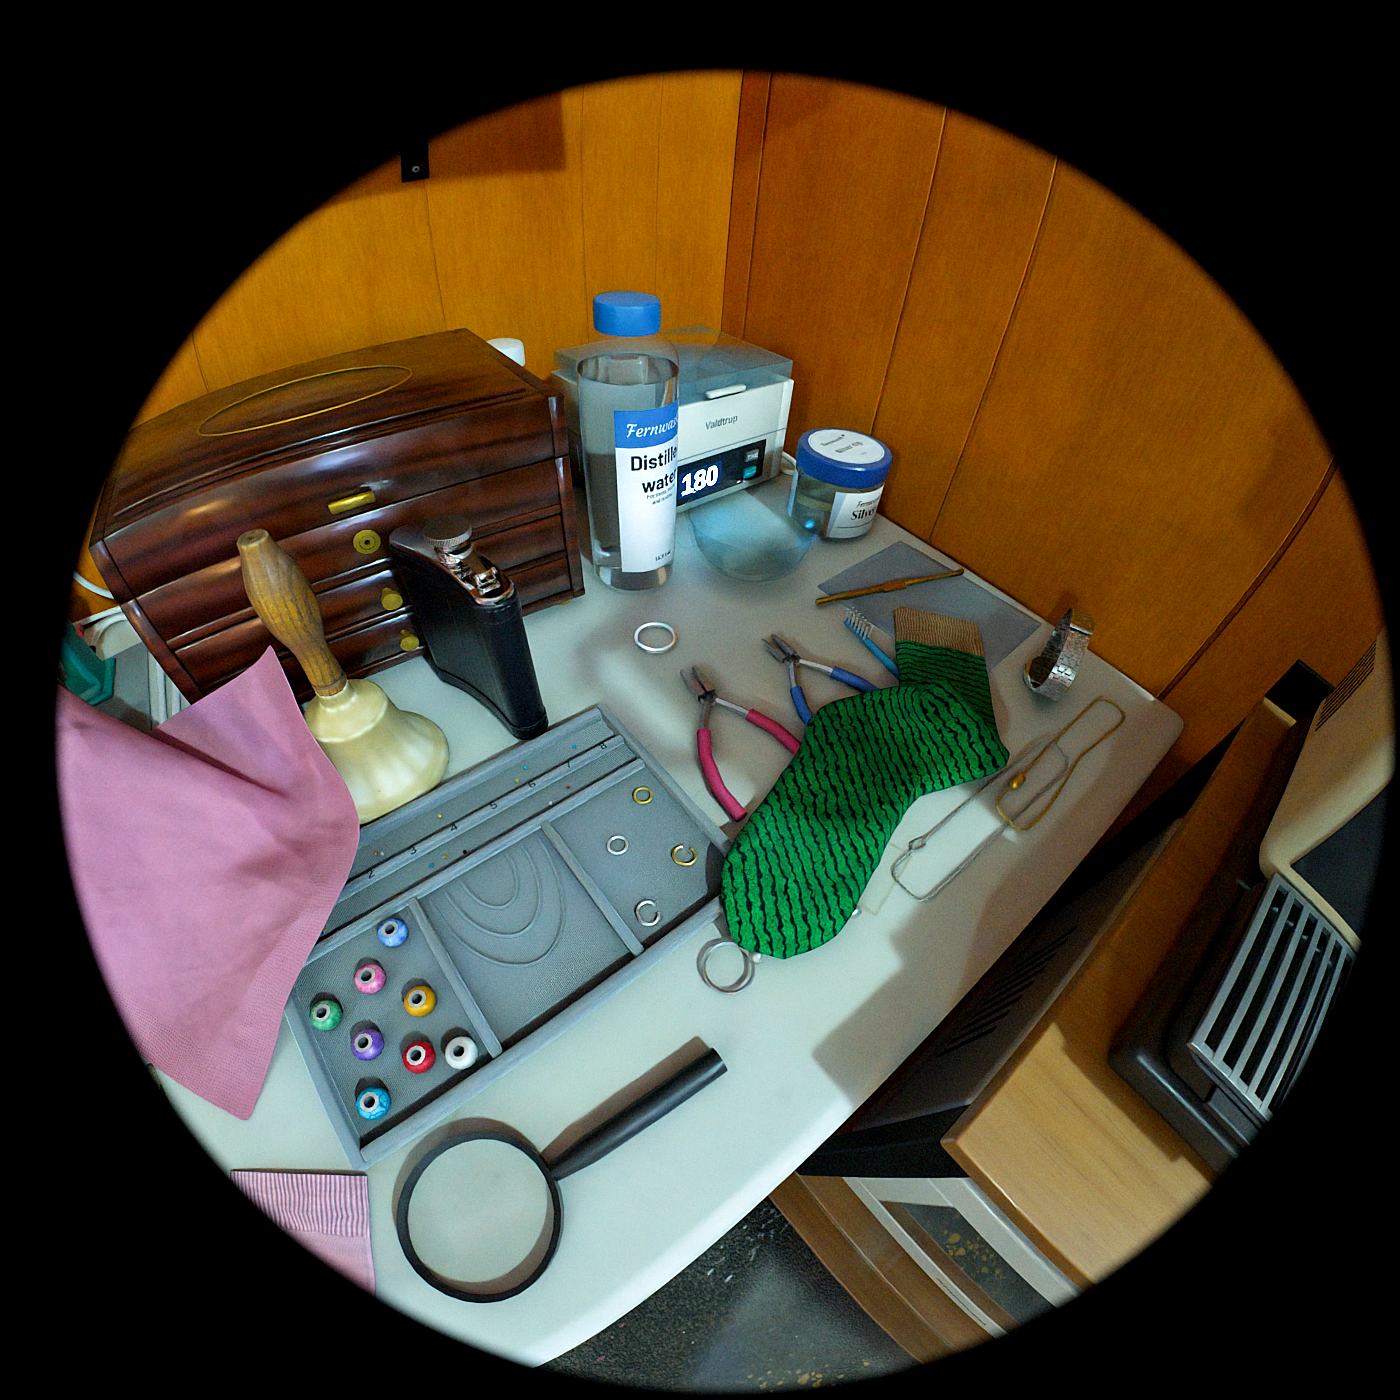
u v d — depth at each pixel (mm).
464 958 266
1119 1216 170
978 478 487
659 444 367
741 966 280
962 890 315
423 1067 227
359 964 258
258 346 374
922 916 304
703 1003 268
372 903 277
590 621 430
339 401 299
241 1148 202
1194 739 437
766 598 465
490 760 344
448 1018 248
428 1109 218
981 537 512
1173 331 320
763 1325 670
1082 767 380
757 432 525
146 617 254
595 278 509
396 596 330
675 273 553
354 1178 203
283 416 285
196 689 296
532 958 269
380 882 285
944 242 404
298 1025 231
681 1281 702
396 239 386
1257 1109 153
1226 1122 155
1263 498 326
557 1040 251
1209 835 279
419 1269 183
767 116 446
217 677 303
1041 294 373
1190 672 418
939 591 490
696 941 286
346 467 276
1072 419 403
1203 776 392
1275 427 299
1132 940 240
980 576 531
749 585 474
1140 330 336
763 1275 714
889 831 328
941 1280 379
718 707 386
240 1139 205
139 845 244
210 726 310
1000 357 422
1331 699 273
